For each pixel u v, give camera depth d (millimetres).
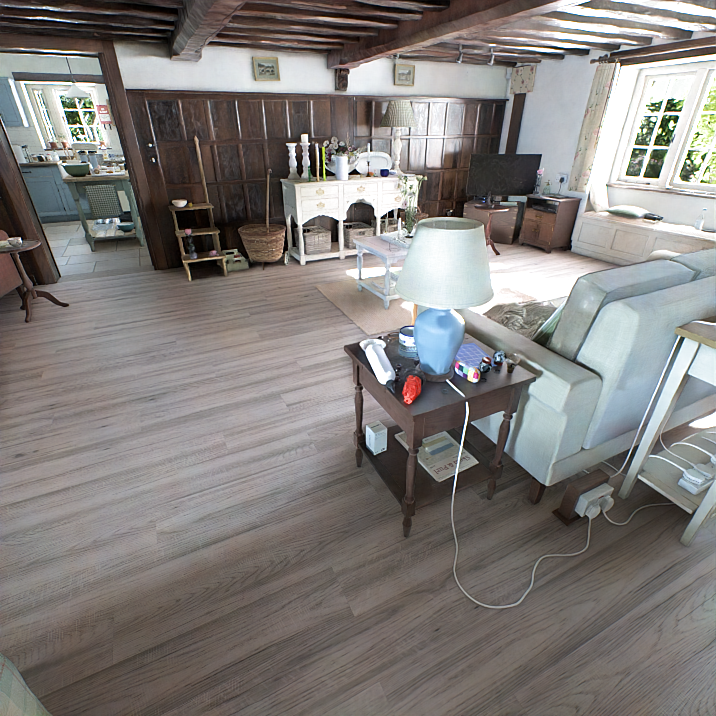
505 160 5249
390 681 1160
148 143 3973
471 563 1472
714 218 4001
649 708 1103
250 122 4302
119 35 3498
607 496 1584
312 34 3540
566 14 3015
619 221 4467
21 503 1719
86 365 2720
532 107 5210
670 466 1664
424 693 1135
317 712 1099
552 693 1133
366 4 2727
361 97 4663
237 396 2396
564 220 4894
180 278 4289
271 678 1168
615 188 4782
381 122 4899
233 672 1181
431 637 1259
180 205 4162
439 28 2813
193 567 1464
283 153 4580
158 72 3810
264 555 1504
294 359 2776
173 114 3987
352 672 1180
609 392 1454
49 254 4159
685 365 1383
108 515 1663
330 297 3757
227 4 2106
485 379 1381
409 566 1463
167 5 2576
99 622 1303
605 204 4715
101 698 1129
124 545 1543
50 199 6671
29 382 2541
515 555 1499
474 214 5490
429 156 5371
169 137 4056
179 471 1875
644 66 4169
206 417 2224
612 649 1228
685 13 3086
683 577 1422
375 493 1756
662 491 1555
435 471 1625
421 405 1255
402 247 3409
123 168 5568
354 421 2187
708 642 1243
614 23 3225
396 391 1322
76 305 3647
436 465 1653
